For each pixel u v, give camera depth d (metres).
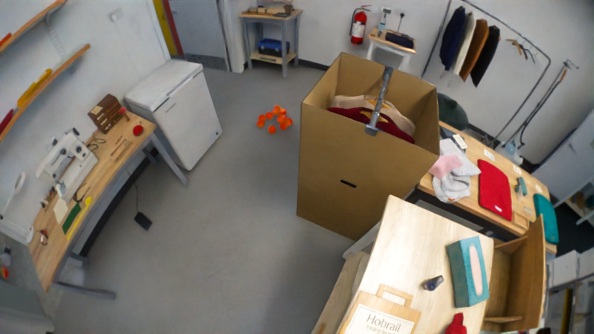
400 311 0.512
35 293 0.862
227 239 1.530
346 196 1.077
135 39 1.198
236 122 2.212
